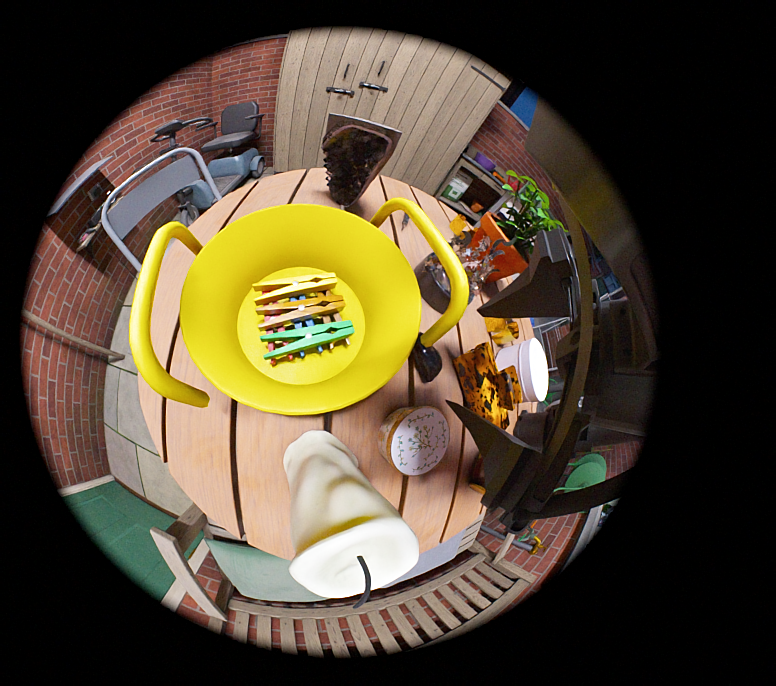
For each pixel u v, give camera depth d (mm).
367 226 120
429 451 120
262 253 136
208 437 113
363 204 235
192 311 83
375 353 126
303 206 113
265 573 155
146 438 522
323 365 149
